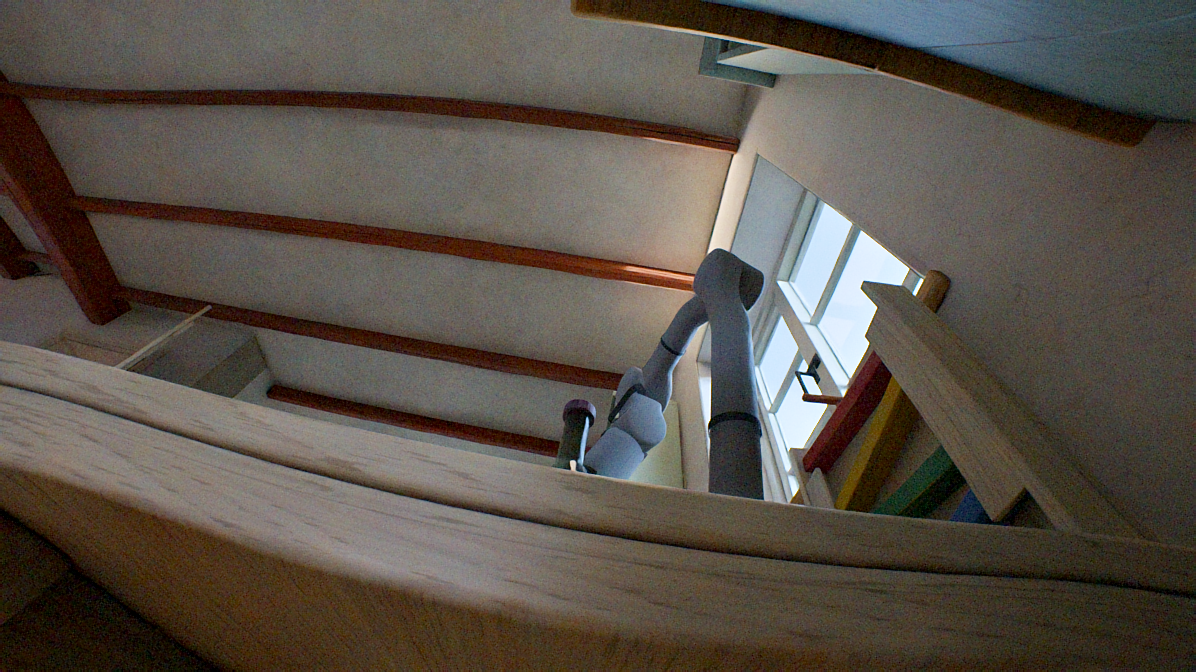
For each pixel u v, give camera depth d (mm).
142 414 110
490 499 106
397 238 2045
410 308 2391
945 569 102
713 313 475
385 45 1637
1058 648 82
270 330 2629
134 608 163
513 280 2210
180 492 92
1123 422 253
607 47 1569
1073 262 307
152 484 92
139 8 1585
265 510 93
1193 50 131
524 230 2048
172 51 1687
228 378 2484
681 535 104
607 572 93
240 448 108
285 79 1742
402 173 1951
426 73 1690
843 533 108
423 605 87
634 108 1687
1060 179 323
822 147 872
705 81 1596
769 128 1267
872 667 84
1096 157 290
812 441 1165
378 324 2486
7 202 2617
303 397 2866
